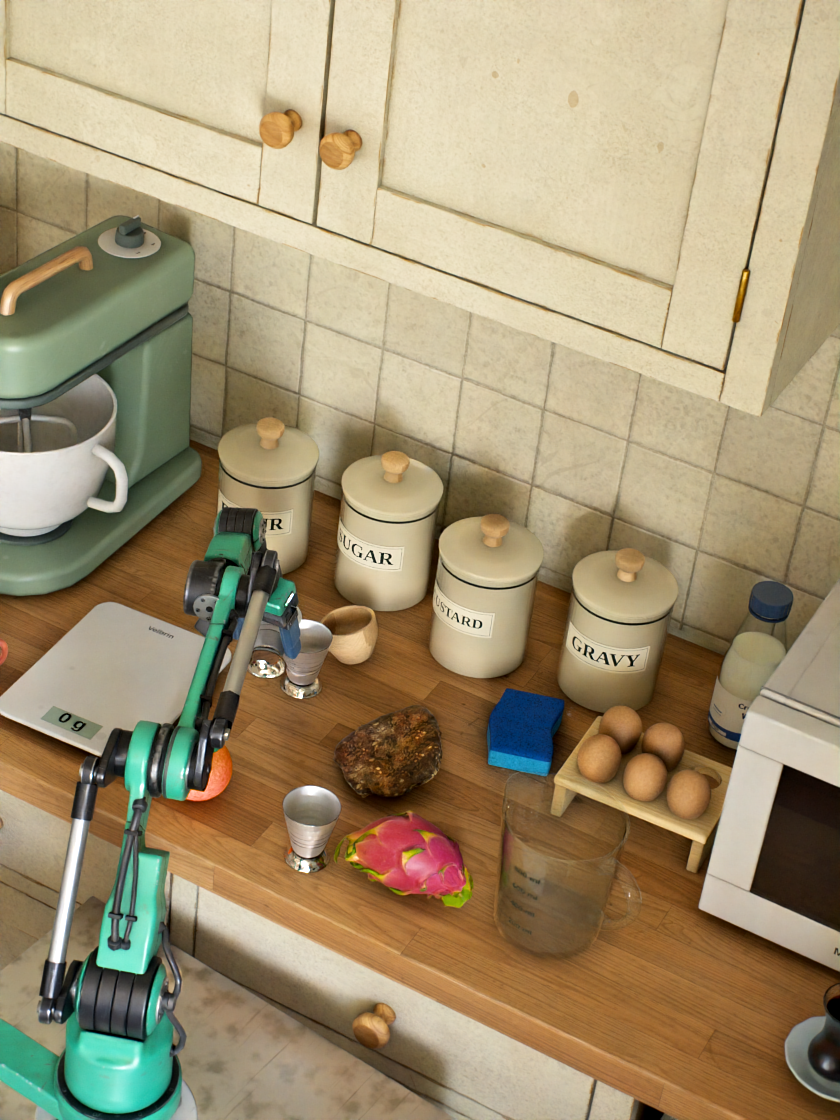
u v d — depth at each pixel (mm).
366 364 2564
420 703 2389
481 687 2420
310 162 2060
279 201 2100
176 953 2208
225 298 2621
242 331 2633
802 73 1778
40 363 2322
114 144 2166
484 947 2109
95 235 2489
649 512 2468
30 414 2444
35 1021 2121
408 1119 2070
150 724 1890
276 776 2274
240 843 2191
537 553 2388
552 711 2357
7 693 2310
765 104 1807
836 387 2274
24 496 2393
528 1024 2050
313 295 2553
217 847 2183
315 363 2601
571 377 2431
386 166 2030
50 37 2151
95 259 2446
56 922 1852
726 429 2365
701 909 2156
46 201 2686
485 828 2242
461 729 2361
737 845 2093
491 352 2468
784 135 1812
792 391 2302
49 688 2323
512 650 2422
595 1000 2069
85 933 2218
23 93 2192
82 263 2419
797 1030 2042
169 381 2569
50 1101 1943
